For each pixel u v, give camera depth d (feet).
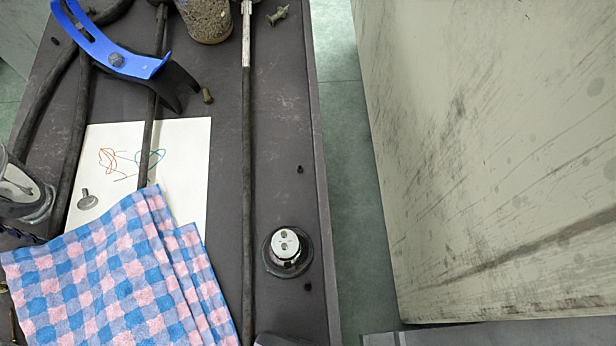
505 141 0.933
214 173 1.438
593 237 0.657
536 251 0.831
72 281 1.211
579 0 0.650
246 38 1.610
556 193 0.752
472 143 1.116
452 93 1.237
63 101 1.578
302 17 1.762
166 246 1.264
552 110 0.748
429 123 1.476
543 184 0.793
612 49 0.588
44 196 1.307
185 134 1.510
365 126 4.356
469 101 1.117
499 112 0.952
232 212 1.372
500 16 0.913
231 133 1.514
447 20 1.233
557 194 0.749
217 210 1.375
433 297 1.554
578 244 0.696
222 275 1.276
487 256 1.064
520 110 0.859
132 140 1.497
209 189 1.410
